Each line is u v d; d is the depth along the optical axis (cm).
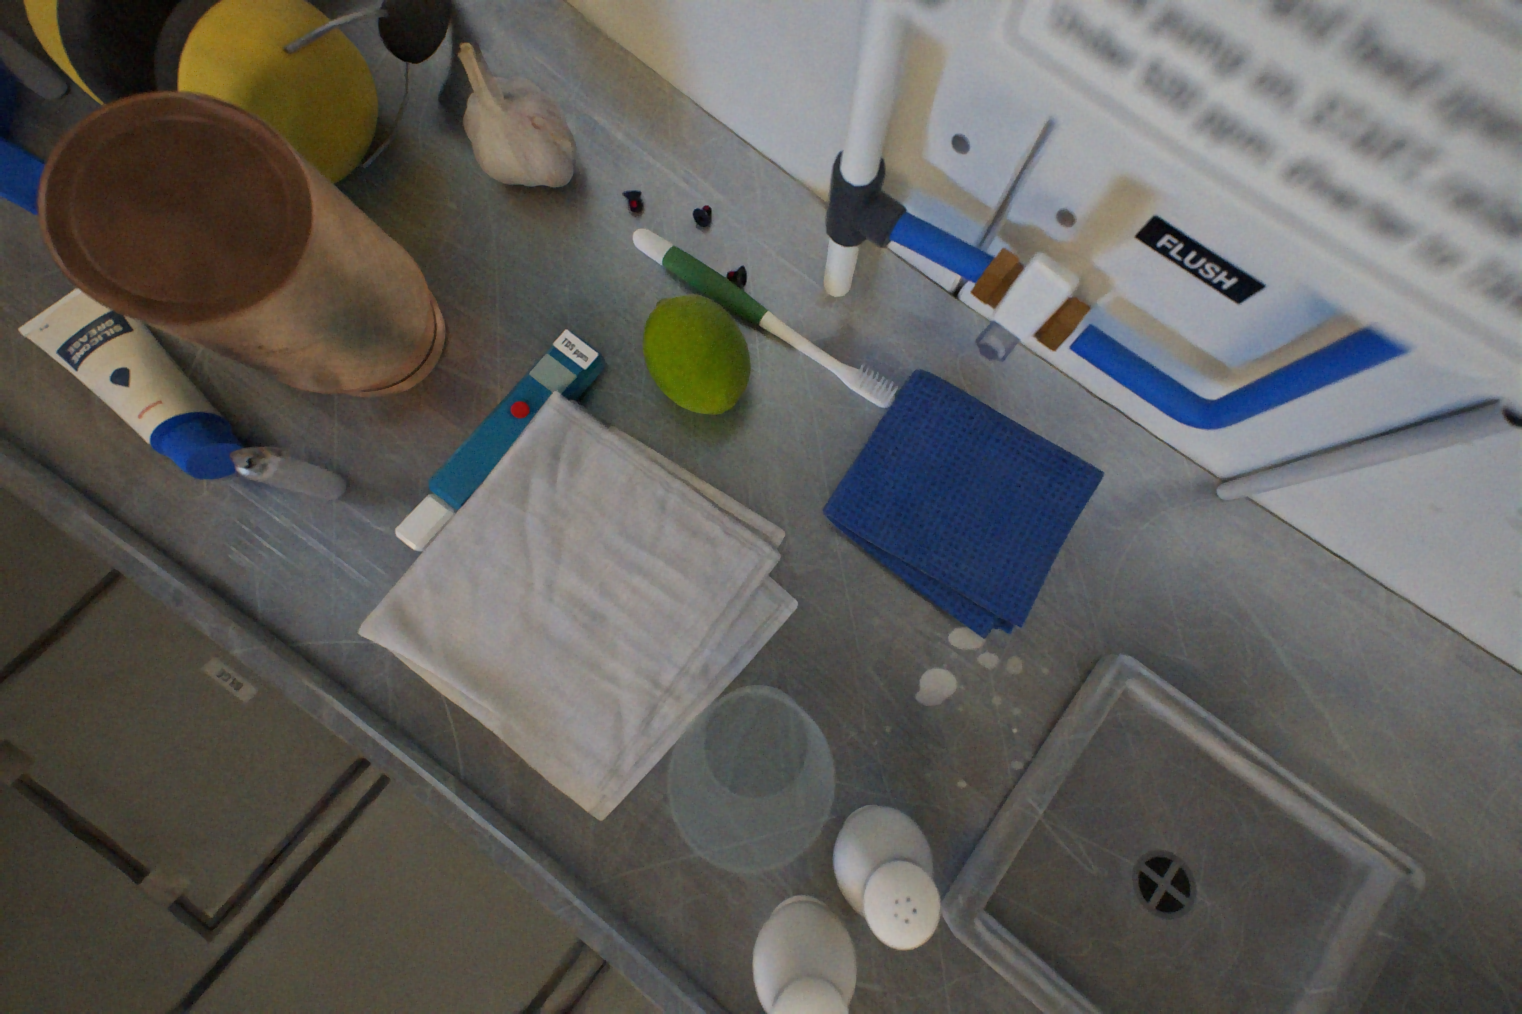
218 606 35.7
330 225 28.7
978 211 34.0
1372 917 34.3
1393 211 9.9
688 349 34.0
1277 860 35.9
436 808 33.9
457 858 118.1
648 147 41.9
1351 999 33.3
